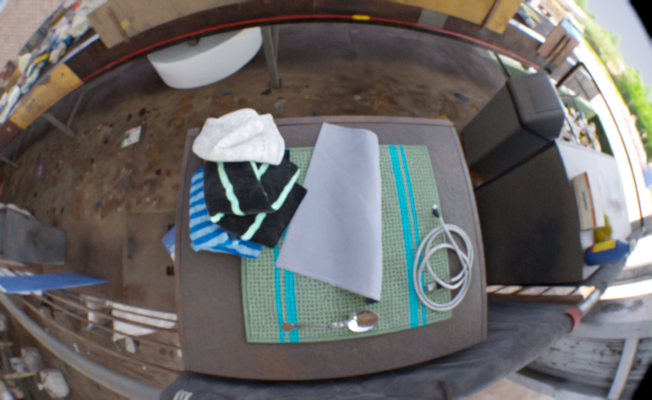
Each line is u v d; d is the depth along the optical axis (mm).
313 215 363
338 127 410
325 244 351
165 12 776
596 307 398
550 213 490
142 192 1364
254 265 342
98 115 1585
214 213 290
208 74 1443
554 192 469
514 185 670
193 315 320
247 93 1579
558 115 656
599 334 266
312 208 366
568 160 421
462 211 372
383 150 397
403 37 1827
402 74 1663
